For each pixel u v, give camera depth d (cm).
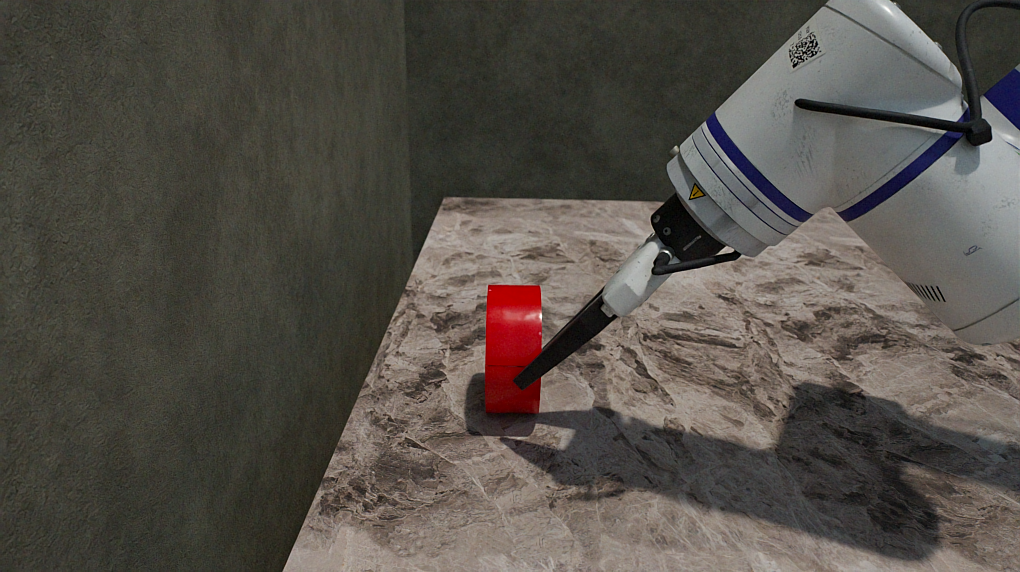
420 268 105.8
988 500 58.5
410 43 168.3
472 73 170.5
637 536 54.0
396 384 74.4
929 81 43.6
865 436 66.8
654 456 63.4
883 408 71.5
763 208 48.8
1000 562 52.1
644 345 83.6
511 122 174.5
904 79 43.5
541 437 65.9
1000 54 167.2
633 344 83.8
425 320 89.1
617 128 174.6
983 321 45.7
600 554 52.2
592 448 64.4
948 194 44.0
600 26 166.3
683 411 70.4
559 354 58.2
